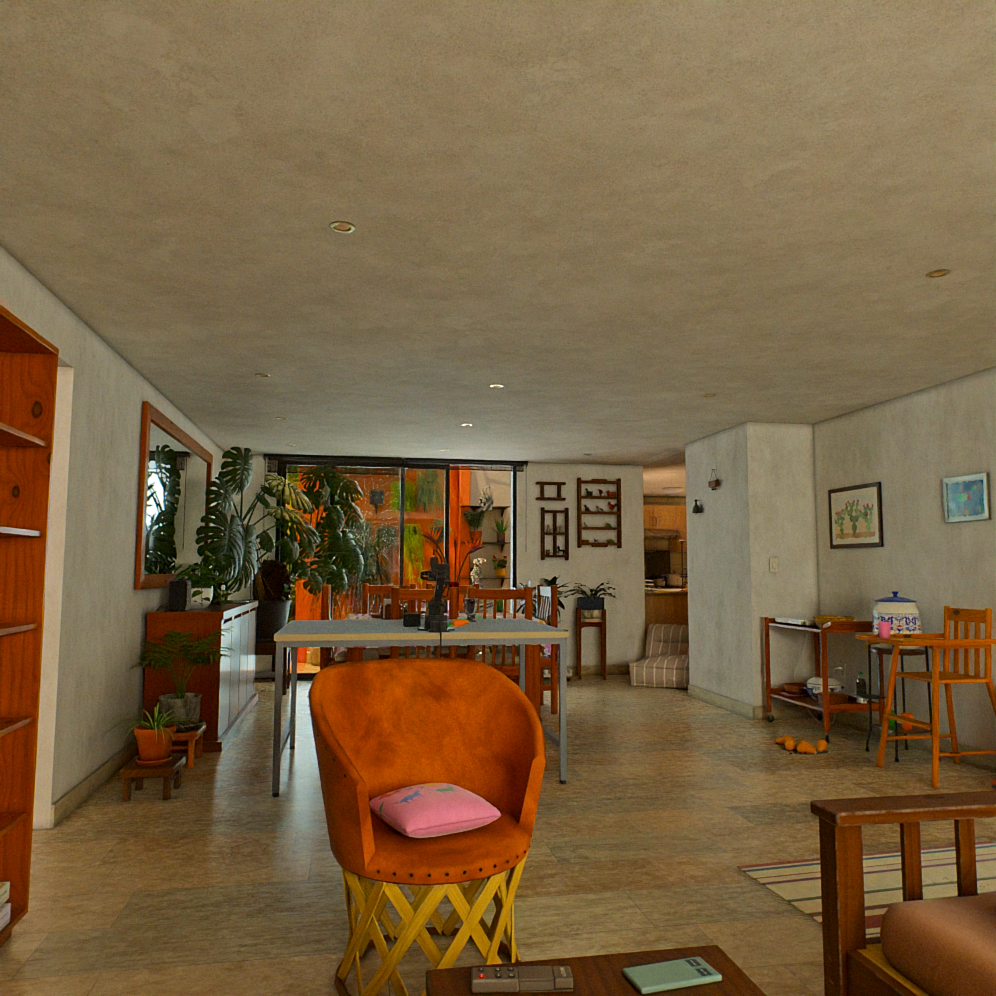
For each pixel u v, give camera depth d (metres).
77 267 3.179
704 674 7.121
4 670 2.575
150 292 3.464
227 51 1.848
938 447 5.134
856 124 2.142
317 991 2.202
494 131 2.182
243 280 3.316
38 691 2.590
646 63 1.887
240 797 4.067
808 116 2.105
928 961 1.617
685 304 3.598
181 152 2.297
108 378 4.302
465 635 4.311
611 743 5.359
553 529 8.872
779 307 3.635
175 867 3.112
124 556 4.673
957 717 4.929
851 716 5.942
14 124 2.155
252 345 4.281
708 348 4.311
